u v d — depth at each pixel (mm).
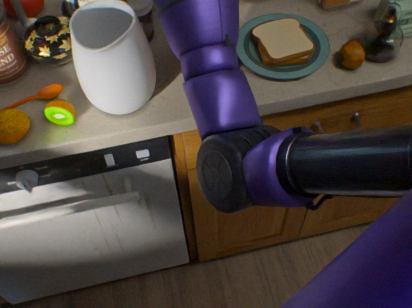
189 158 1012
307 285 94
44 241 1179
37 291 1431
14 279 1321
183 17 645
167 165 1025
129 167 1000
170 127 872
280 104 894
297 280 1603
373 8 1032
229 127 645
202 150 657
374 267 82
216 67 656
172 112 874
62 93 911
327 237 1692
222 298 1575
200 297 1579
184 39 656
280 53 905
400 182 430
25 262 1250
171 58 959
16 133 827
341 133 508
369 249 87
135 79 785
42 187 982
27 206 1028
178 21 651
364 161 456
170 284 1608
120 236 1257
